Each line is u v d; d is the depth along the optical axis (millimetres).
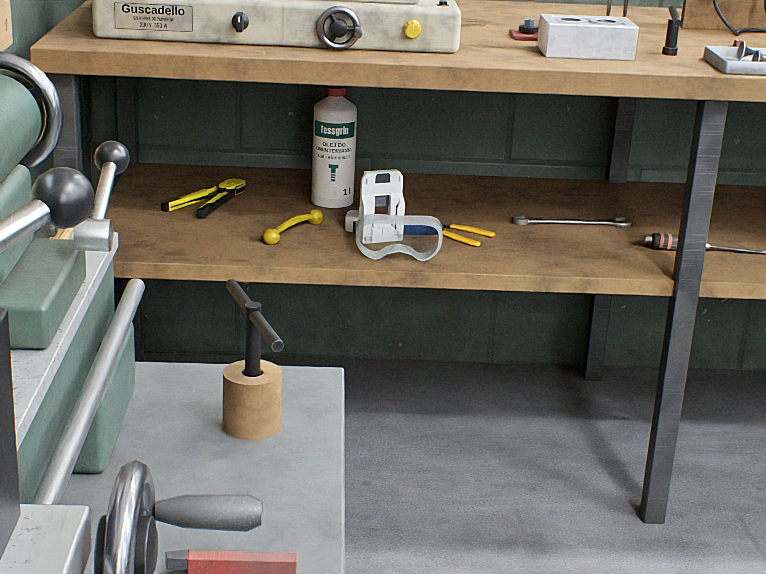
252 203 2489
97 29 2049
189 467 887
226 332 2937
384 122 2765
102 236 801
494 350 2975
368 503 2374
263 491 862
